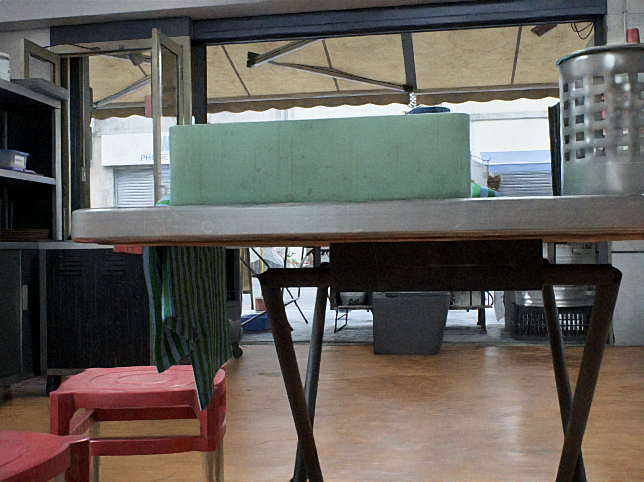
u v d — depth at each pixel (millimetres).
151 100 6085
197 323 1010
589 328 801
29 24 5808
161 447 1282
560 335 1234
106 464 2510
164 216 592
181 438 1291
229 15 5679
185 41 5678
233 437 2853
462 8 5430
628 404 3324
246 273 8992
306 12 5625
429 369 4391
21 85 3695
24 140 4018
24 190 4015
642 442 2677
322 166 638
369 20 5544
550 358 4741
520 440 2738
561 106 668
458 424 3006
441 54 7529
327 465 2462
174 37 5693
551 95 8155
